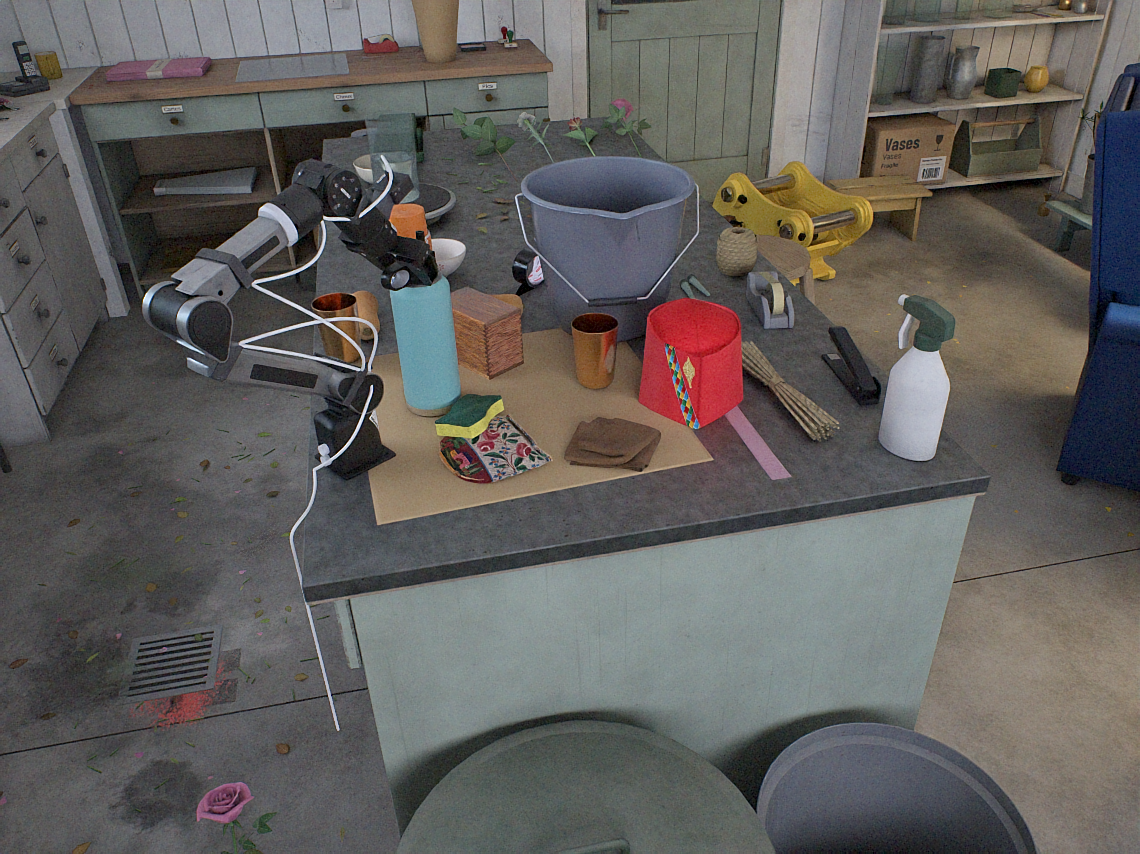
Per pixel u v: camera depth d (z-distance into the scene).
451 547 1.218
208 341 1.078
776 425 1.451
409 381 1.467
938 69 4.568
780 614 1.412
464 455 1.374
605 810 1.227
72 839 1.864
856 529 1.350
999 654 2.225
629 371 1.608
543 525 1.253
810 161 4.964
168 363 3.580
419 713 1.355
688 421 1.445
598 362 1.513
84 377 3.500
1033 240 4.441
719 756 1.569
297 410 3.260
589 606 1.315
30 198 3.186
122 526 2.724
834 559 1.374
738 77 4.650
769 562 1.347
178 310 1.062
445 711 1.365
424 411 1.488
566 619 1.319
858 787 1.567
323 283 1.961
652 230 1.554
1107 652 2.223
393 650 1.278
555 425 1.465
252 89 3.648
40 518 2.765
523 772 1.295
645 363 1.473
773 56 4.621
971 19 4.479
